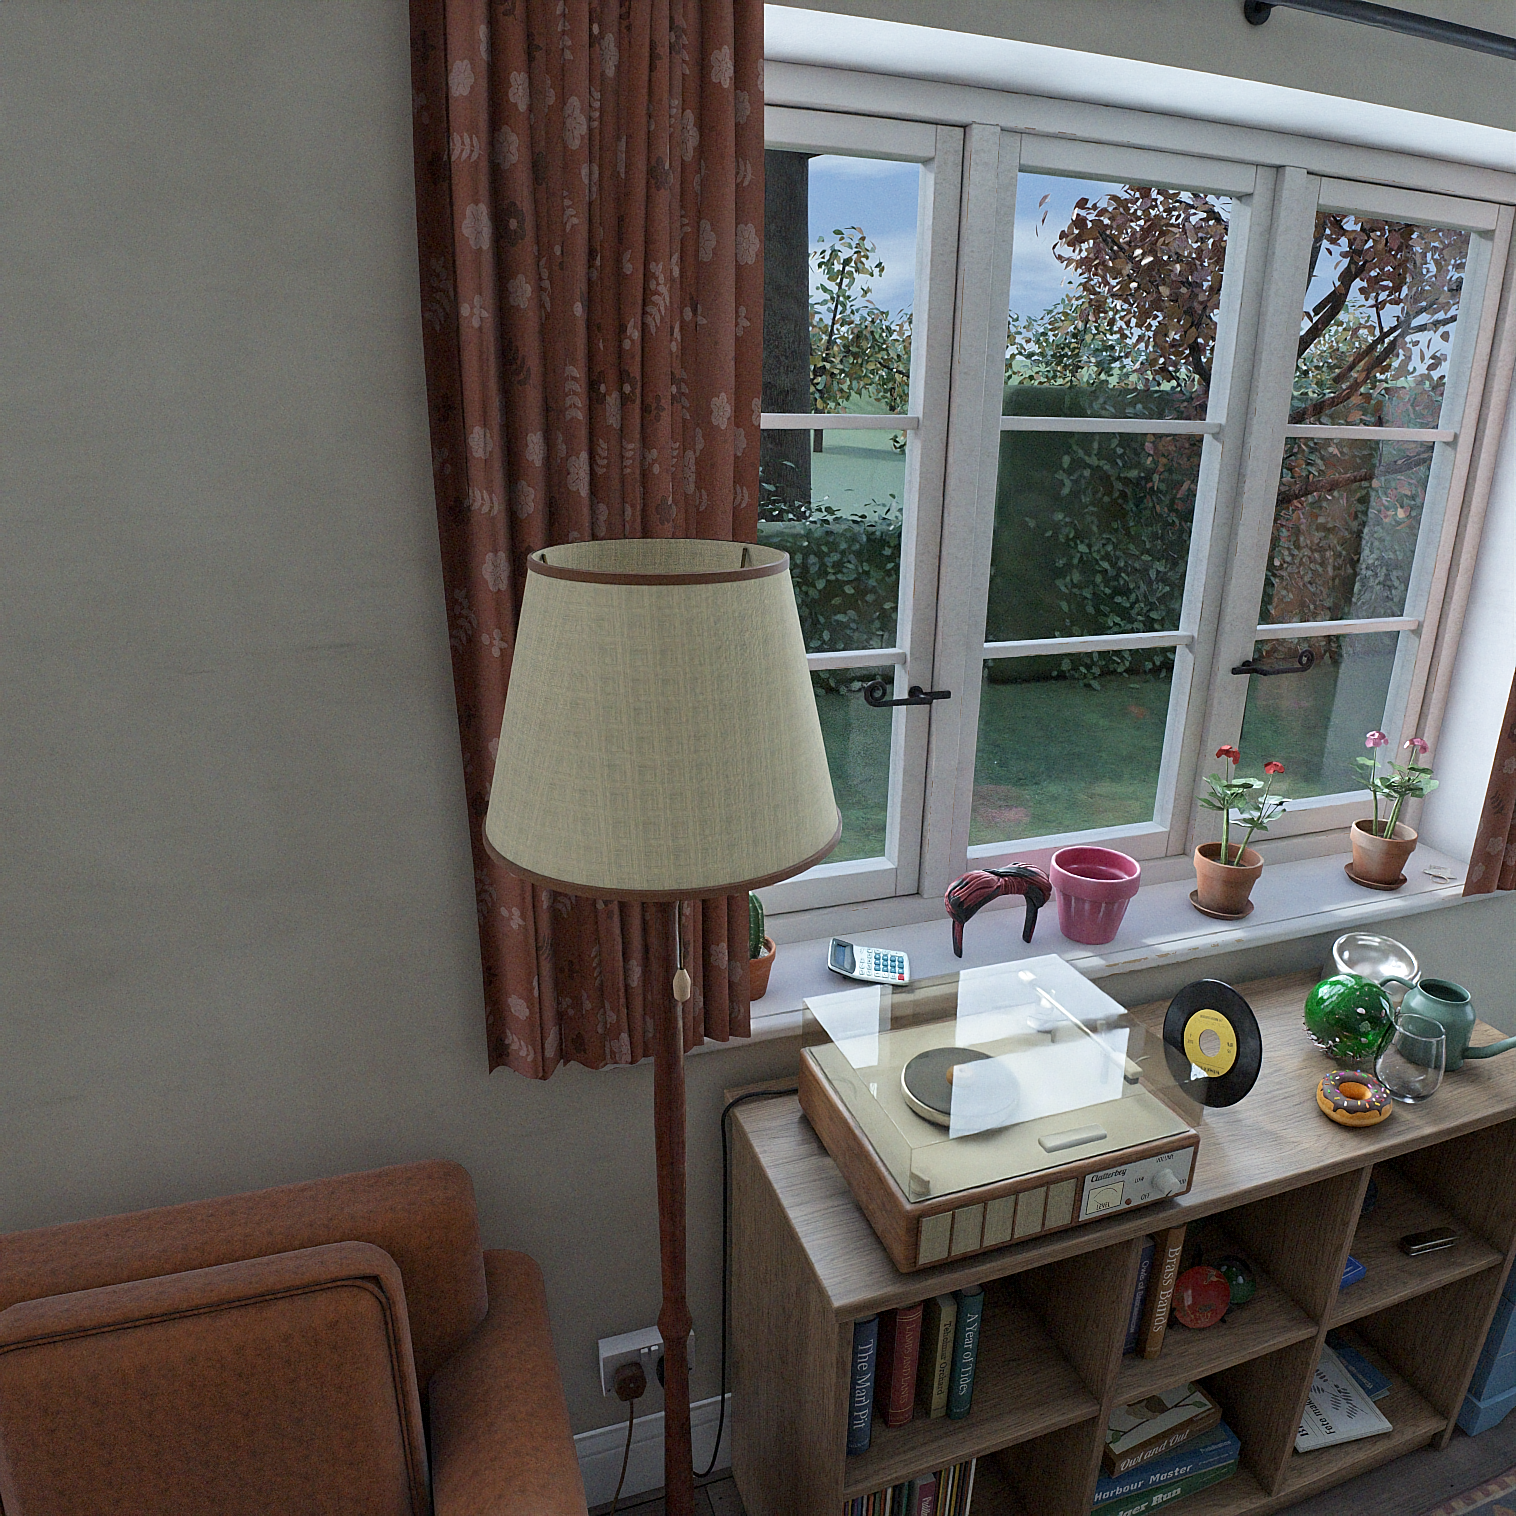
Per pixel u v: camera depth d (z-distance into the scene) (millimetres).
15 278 964
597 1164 1491
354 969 1285
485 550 1118
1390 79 1375
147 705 1118
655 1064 1067
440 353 1082
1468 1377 1702
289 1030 1282
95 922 1168
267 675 1150
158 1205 1294
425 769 1239
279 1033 1279
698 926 1349
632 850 831
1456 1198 1699
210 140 982
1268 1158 1357
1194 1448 1599
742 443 1188
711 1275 1625
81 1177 1251
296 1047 1291
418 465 1135
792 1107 1456
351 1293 1077
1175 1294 1494
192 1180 1299
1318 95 1356
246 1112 1295
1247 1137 1397
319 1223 1188
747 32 1050
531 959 1270
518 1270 1370
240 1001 1250
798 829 888
